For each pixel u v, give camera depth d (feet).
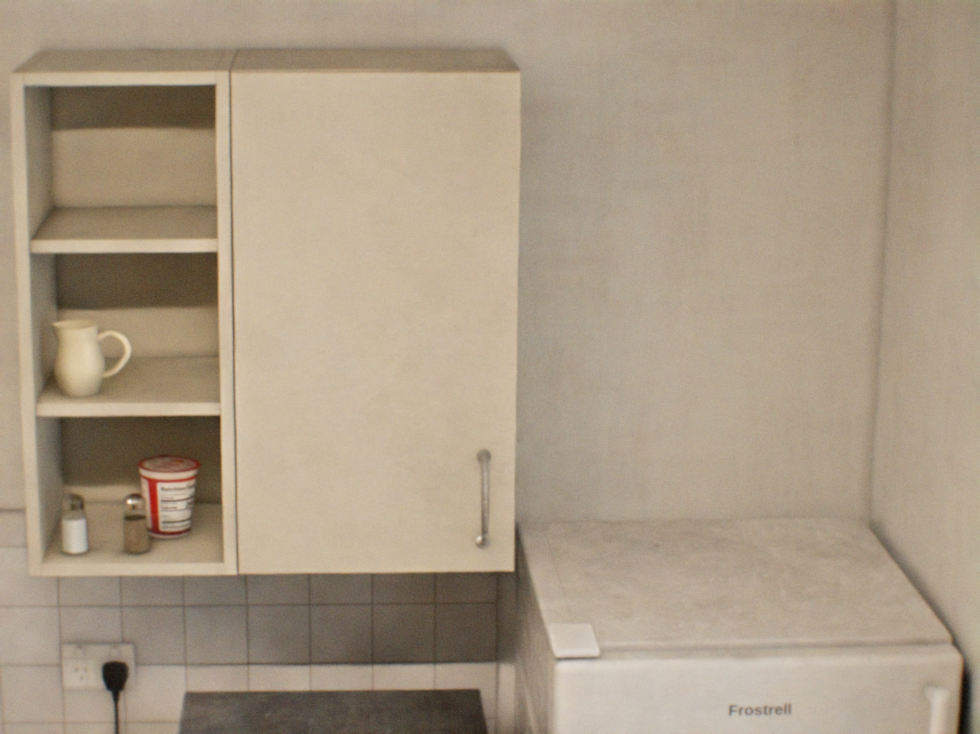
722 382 11.410
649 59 10.995
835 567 10.657
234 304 10.082
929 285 10.429
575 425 11.417
